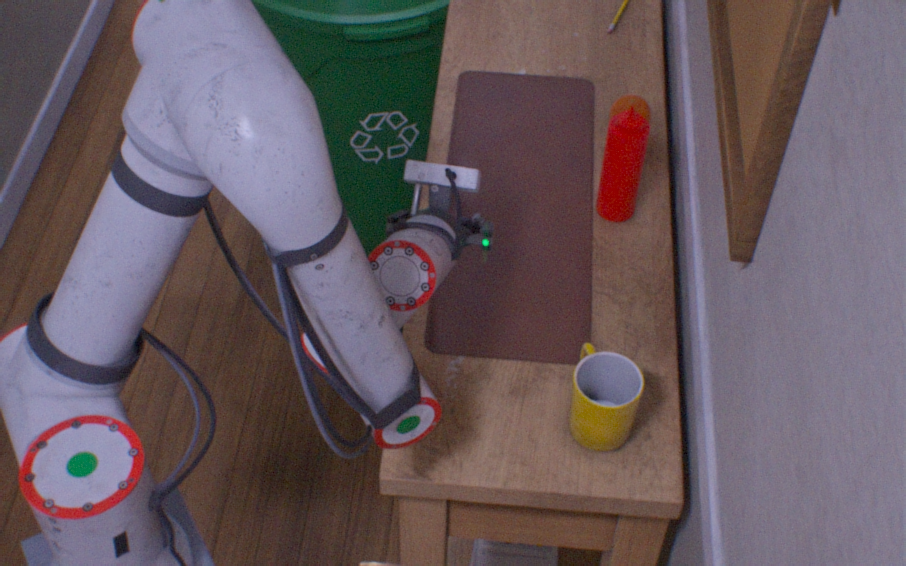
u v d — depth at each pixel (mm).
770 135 1077
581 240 1673
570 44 1967
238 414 2513
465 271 1630
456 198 1375
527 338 1556
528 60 1937
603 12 2026
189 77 992
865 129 849
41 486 1130
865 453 792
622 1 2048
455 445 1447
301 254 1030
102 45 3313
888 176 789
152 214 1101
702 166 1563
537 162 1776
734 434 1222
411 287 1295
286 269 1045
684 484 1508
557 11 2025
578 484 1415
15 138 2868
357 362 1181
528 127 1827
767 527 1049
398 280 1295
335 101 2421
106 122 3104
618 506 1418
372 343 1164
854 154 871
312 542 2320
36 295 2714
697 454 1431
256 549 2307
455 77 1904
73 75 3172
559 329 1567
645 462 1437
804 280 987
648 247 1670
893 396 745
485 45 1960
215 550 2304
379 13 2250
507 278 1623
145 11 1056
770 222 1132
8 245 2813
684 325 1610
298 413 2518
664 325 1578
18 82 2860
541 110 1853
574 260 1648
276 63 998
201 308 2700
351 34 2231
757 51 1228
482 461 1433
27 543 1326
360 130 2478
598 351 1547
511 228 1685
